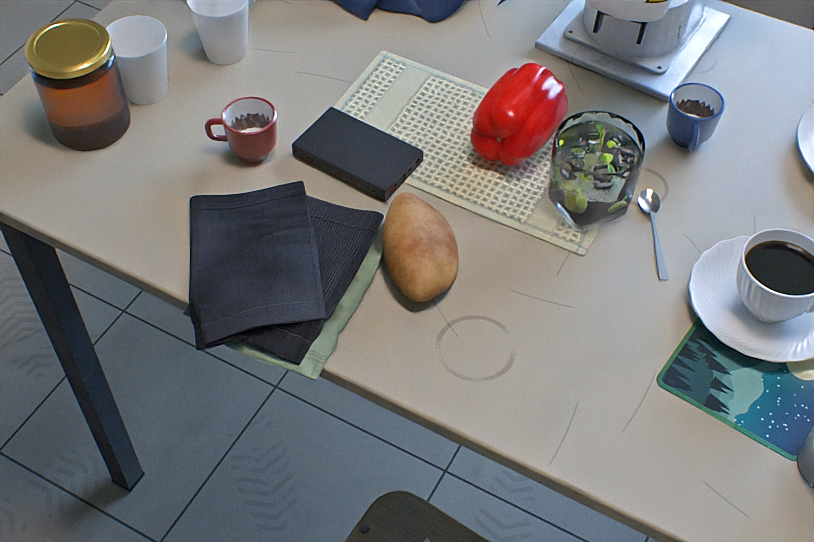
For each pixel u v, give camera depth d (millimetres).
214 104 1208
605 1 953
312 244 1055
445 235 1039
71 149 1163
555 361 994
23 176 1138
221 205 1102
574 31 1264
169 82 1230
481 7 1316
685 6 1192
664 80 1218
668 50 1234
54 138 1174
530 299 1038
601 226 1096
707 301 1025
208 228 1080
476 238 1086
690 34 1259
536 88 1103
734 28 1291
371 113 1195
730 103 1210
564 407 963
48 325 1387
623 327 1018
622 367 990
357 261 1052
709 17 1288
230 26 1198
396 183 1115
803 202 1117
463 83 1226
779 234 1001
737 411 960
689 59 1241
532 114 1092
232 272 1036
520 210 1106
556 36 1266
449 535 1206
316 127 1156
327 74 1239
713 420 955
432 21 1293
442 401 967
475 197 1117
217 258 1054
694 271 1034
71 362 1442
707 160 1154
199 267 1046
